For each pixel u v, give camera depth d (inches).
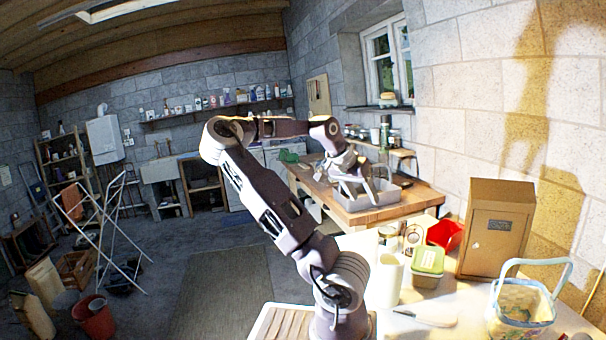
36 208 123.15
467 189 41.93
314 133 23.00
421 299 25.63
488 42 28.61
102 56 134.14
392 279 24.47
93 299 69.05
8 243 96.94
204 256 107.35
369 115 75.71
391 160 68.81
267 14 141.80
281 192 17.20
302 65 128.44
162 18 115.44
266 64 151.64
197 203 171.25
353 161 24.02
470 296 23.43
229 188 145.85
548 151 22.86
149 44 137.35
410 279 28.46
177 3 105.80
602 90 11.88
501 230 22.09
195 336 64.96
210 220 144.19
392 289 24.85
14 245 98.44
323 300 15.93
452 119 42.70
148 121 144.83
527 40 21.24
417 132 54.92
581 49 13.06
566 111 18.42
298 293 78.49
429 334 20.74
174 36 138.35
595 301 13.95
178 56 141.50
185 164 162.76
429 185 53.99
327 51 94.43
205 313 73.91
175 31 137.47
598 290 13.80
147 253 115.09
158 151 157.07
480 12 27.61
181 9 114.41
